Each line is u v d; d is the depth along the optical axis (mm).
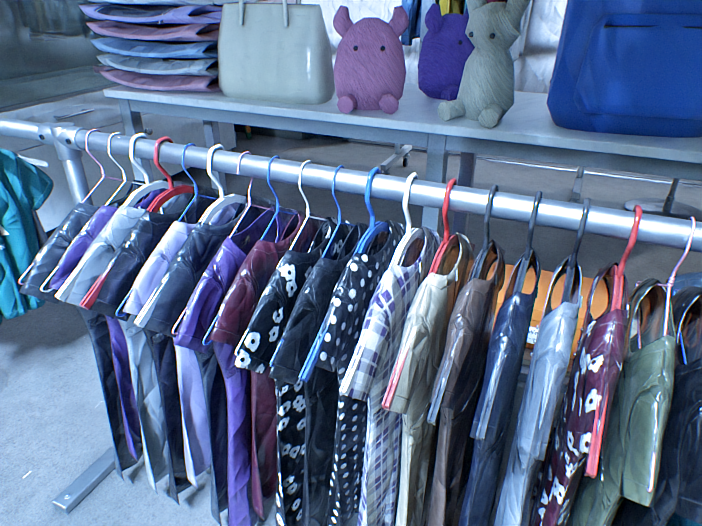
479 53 914
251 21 1081
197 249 743
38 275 805
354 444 796
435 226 1060
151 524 1022
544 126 925
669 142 833
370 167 2927
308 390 734
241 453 880
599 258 1971
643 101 797
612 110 828
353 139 3433
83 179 919
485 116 904
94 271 774
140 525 1020
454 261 820
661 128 848
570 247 2052
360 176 661
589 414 507
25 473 1129
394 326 644
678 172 831
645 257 1976
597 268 1904
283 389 770
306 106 1080
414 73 2859
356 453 813
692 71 765
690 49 754
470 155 1271
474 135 922
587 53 810
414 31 2344
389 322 624
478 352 651
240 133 3581
